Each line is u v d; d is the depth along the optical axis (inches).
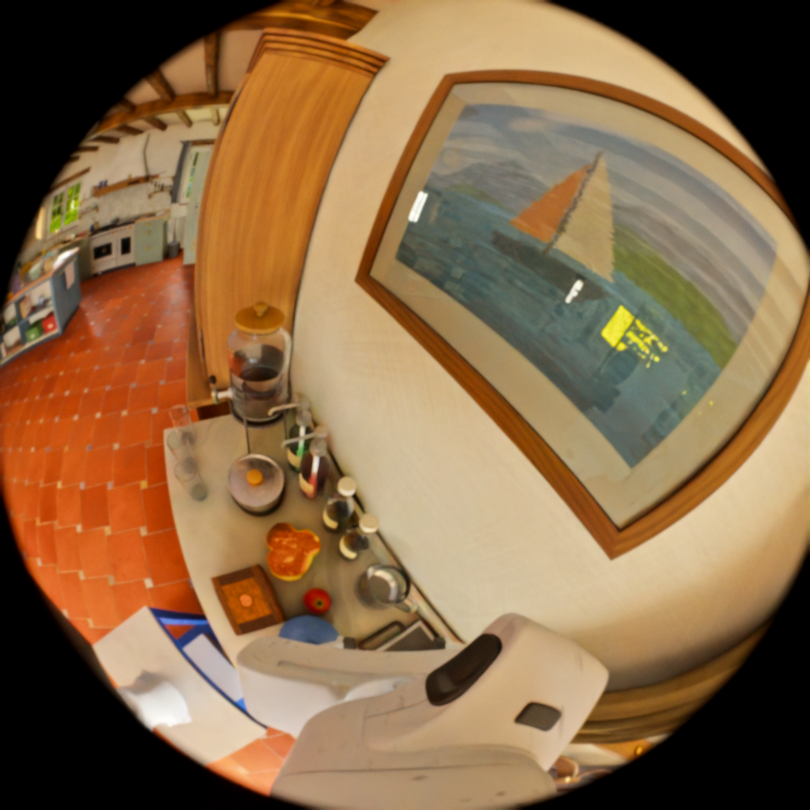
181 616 16.36
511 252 10.07
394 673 3.23
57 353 31.06
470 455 14.67
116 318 62.10
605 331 7.98
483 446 13.86
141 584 23.03
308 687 2.51
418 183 12.70
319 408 30.96
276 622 14.23
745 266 2.49
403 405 18.37
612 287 7.31
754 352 3.11
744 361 3.59
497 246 10.48
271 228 21.14
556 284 9.00
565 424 9.98
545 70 3.96
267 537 20.81
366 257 17.33
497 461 13.32
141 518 33.03
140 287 82.23
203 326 23.60
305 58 6.34
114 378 48.46
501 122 7.57
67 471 21.72
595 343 8.40
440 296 13.70
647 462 7.32
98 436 35.33
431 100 9.08
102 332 53.61
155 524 34.60
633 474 7.81
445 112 9.34
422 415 17.09
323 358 27.33
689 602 4.64
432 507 18.20
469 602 17.13
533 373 10.73
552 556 11.31
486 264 11.17
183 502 19.53
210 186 13.37
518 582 13.23
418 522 19.95
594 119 4.40
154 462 43.65
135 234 76.39
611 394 8.26
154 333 69.44
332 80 10.21
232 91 29.79
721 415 4.67
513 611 13.75
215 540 18.90
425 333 14.64
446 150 10.50
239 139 11.30
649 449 7.23
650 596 6.66
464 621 18.14
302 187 19.52
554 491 10.99
